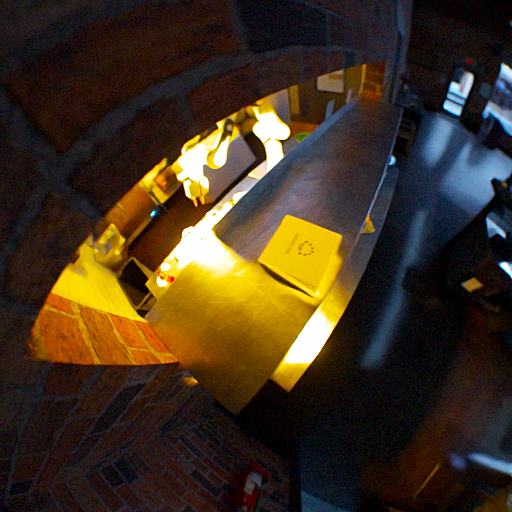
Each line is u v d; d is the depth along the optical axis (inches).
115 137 3.56
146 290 69.69
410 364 45.65
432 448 24.79
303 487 32.89
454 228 61.97
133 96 3.20
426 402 36.18
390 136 21.38
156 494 11.69
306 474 35.85
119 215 81.43
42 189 2.64
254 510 13.74
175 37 2.64
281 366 27.85
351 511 21.01
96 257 56.28
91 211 4.10
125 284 56.95
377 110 26.91
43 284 3.50
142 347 11.37
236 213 18.13
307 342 28.78
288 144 57.12
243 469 26.94
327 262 12.23
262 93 6.38
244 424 48.61
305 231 13.77
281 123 35.51
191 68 3.72
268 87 6.36
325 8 4.17
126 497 8.56
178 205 111.90
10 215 2.12
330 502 26.30
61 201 3.22
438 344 44.57
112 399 8.33
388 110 26.63
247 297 14.71
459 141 92.19
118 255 60.79
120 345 9.44
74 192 3.43
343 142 22.08
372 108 27.63
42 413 3.79
